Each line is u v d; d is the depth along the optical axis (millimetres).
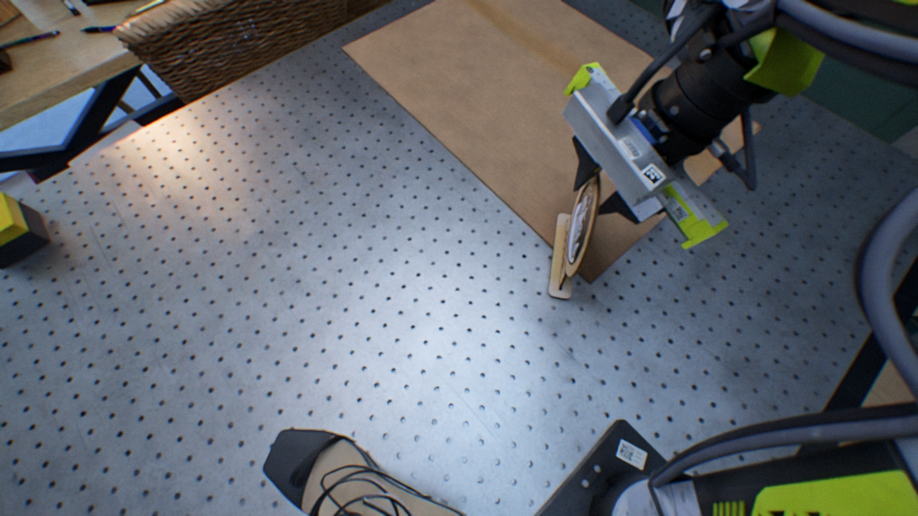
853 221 536
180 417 427
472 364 452
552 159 585
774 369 446
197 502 390
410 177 576
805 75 223
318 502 254
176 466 405
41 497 392
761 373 444
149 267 512
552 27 731
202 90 817
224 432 420
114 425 424
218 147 607
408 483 397
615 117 254
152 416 428
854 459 135
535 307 483
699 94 256
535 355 456
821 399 430
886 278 106
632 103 243
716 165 578
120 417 427
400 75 673
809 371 444
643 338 464
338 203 556
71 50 903
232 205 556
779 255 513
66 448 414
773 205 549
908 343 107
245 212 551
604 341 463
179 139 615
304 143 609
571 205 547
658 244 522
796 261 509
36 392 440
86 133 1340
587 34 721
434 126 617
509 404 431
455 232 533
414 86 660
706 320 473
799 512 155
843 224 534
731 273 502
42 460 408
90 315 482
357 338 467
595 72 343
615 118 255
